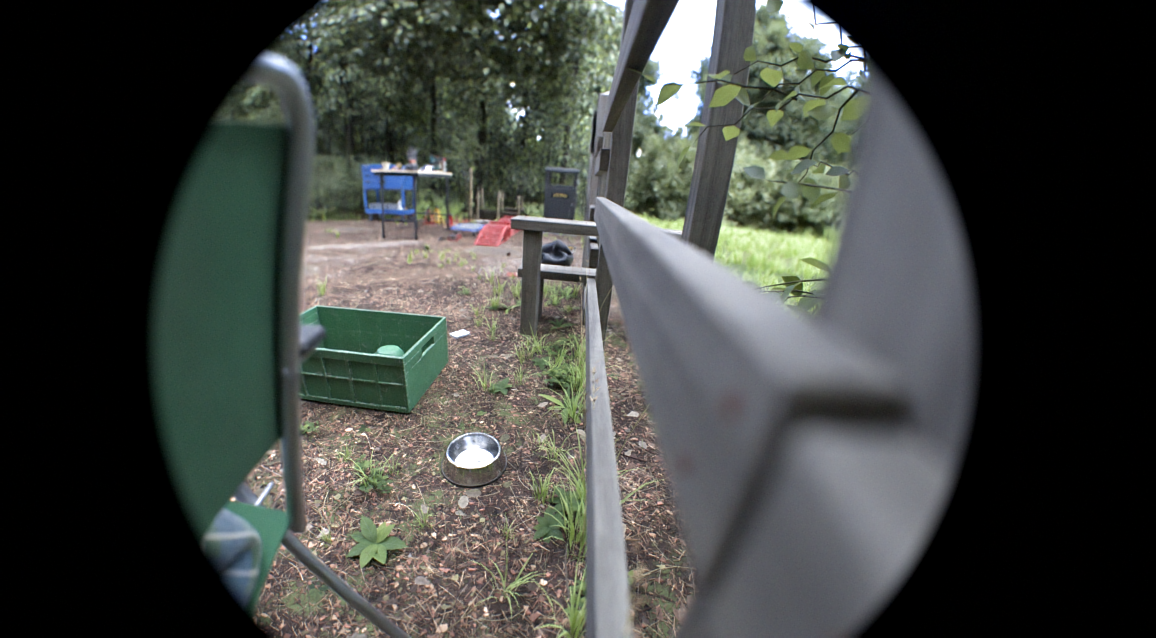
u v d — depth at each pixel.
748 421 0.097
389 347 1.281
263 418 0.298
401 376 1.173
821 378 0.081
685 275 0.173
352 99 6.809
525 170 7.584
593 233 1.703
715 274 0.179
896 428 0.085
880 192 0.095
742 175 10.681
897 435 0.084
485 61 5.447
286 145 0.236
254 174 0.212
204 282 0.193
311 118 0.228
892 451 0.069
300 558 0.435
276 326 0.291
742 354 0.104
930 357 0.076
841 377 0.081
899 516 0.052
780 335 0.104
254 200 0.221
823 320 0.121
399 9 4.760
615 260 0.484
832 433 0.085
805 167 0.734
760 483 0.092
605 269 1.536
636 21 0.451
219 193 0.185
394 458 1.031
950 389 0.069
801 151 0.745
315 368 1.182
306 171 0.245
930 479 0.060
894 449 0.070
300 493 0.369
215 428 0.230
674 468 0.156
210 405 0.221
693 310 0.152
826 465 0.066
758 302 0.136
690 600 0.713
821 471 0.066
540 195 7.720
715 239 1.169
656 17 0.395
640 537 0.857
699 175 1.103
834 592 0.055
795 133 10.974
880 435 0.084
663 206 10.048
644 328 0.250
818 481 0.065
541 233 1.810
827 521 0.061
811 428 0.084
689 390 0.147
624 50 0.622
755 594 0.080
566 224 1.694
